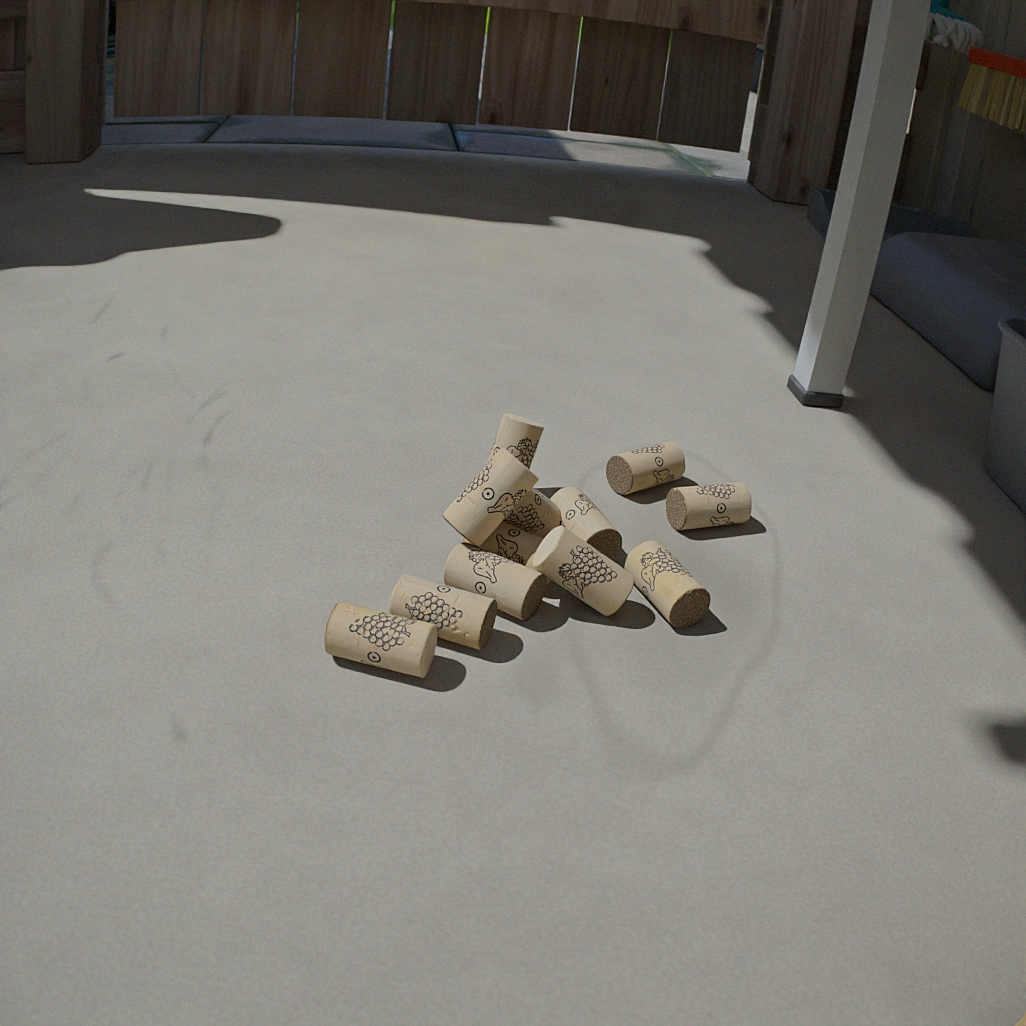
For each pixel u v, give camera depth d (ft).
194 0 4.158
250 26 4.270
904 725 1.395
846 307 2.265
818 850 1.174
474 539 1.550
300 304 2.651
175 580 1.534
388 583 1.591
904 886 1.121
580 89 4.614
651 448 1.926
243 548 1.632
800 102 4.329
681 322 2.829
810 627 1.596
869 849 1.177
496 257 3.194
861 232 2.159
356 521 1.740
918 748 1.352
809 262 3.646
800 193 4.577
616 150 5.284
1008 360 2.041
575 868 1.129
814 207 4.236
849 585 1.717
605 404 2.272
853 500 1.998
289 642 1.437
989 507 2.043
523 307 2.790
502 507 1.547
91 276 2.747
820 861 1.157
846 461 2.155
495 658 1.457
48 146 4.060
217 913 1.010
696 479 2.003
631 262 3.314
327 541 1.677
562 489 1.757
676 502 1.803
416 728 1.312
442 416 2.132
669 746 1.327
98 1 3.952
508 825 1.179
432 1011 0.937
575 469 1.986
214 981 0.931
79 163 4.118
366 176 4.094
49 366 2.182
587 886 1.106
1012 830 1.206
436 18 4.358
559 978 0.988
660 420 2.229
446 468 1.937
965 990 0.974
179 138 4.694
